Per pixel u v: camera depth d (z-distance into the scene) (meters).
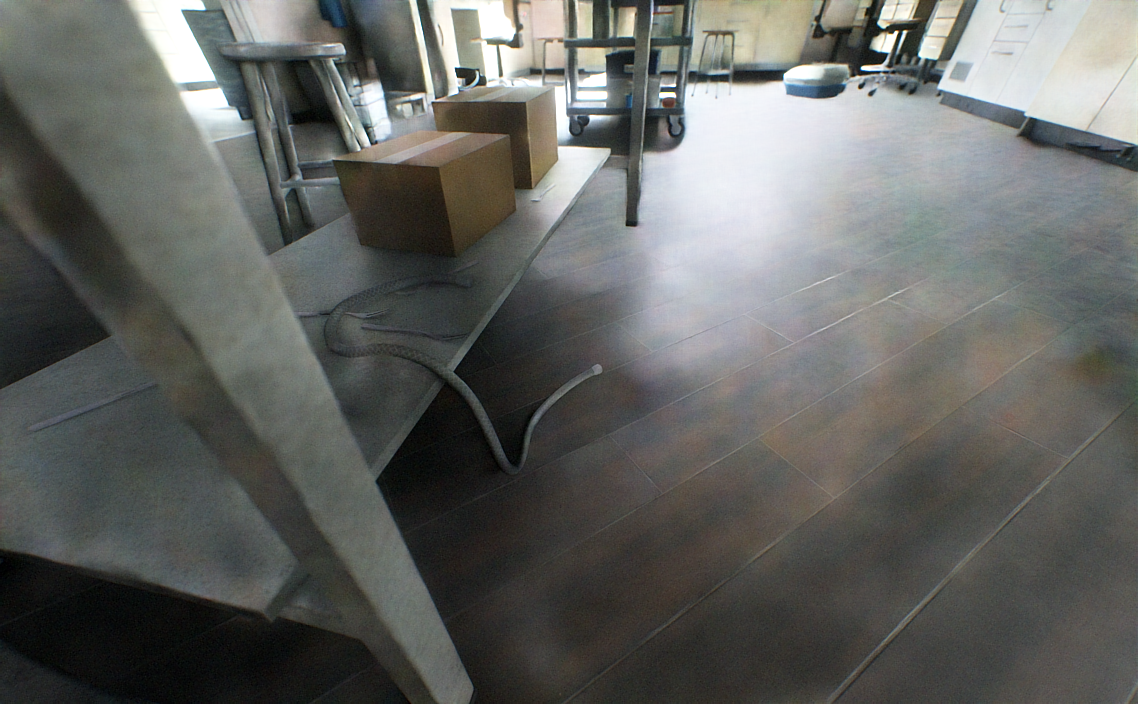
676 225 1.597
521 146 1.076
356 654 0.523
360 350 0.531
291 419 0.188
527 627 0.541
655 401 0.859
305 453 0.199
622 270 1.314
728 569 0.593
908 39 4.109
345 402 0.502
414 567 0.311
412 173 0.733
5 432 0.477
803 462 0.733
